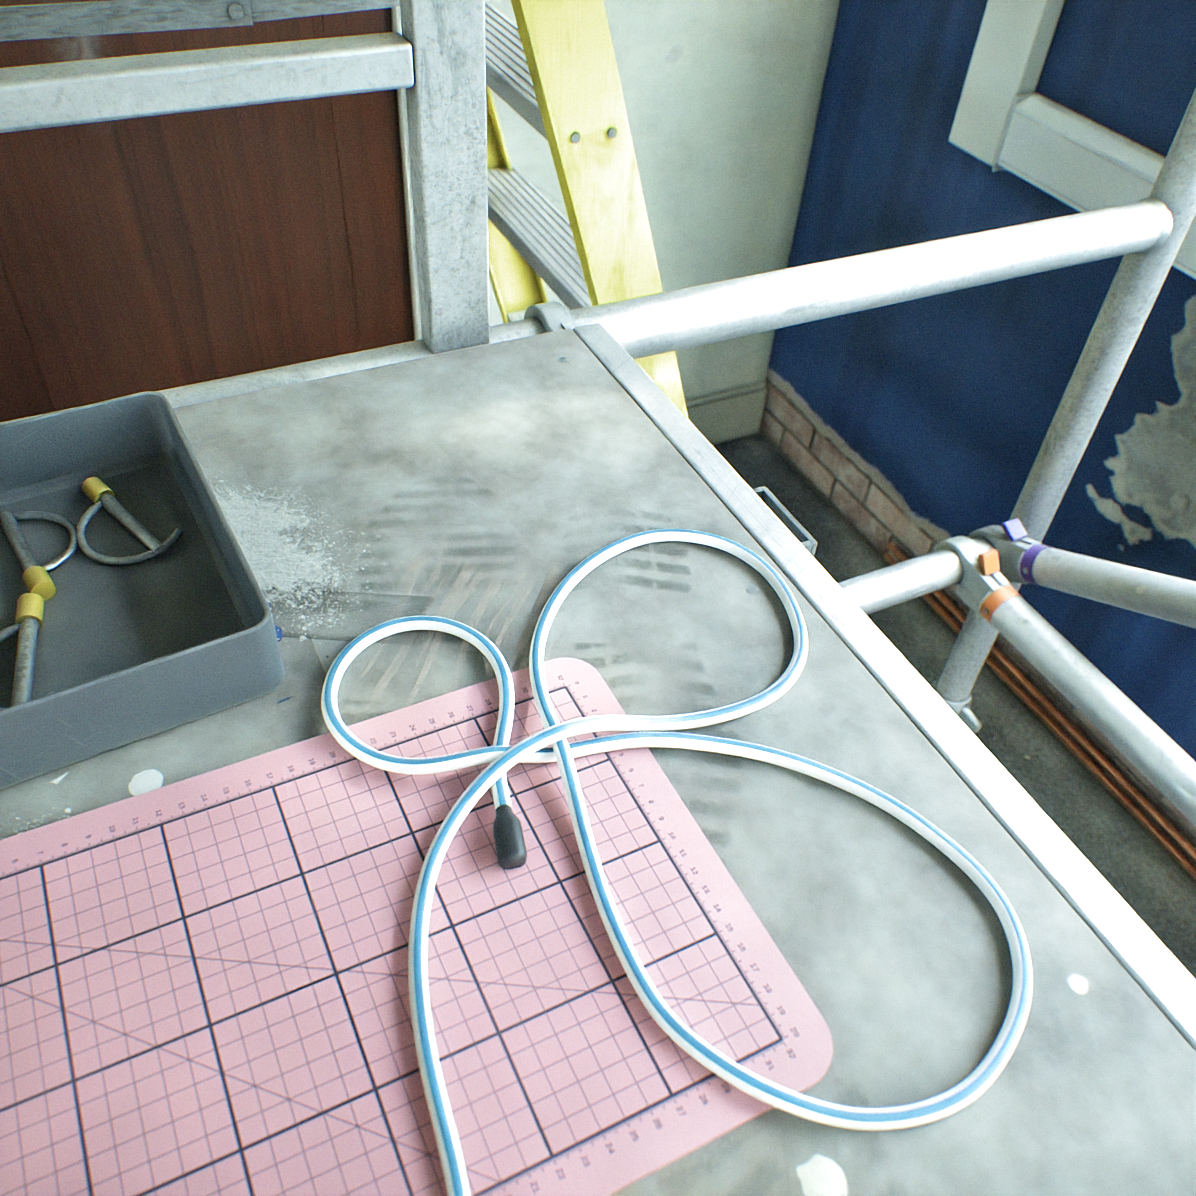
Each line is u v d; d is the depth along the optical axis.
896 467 2.287
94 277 1.799
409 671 0.540
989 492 2.050
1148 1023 0.428
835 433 2.454
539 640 0.549
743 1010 0.419
